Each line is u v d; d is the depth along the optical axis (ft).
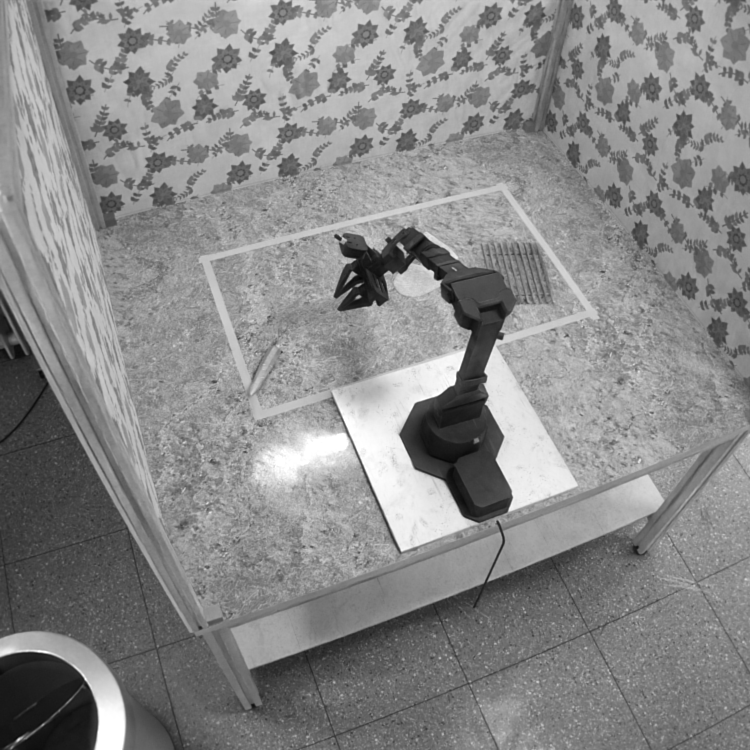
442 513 4.868
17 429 8.137
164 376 5.448
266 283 6.022
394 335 5.769
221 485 4.956
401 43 6.115
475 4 6.062
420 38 6.143
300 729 6.476
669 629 7.148
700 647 7.042
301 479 5.013
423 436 5.116
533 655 6.967
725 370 5.724
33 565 7.224
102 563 7.291
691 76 5.235
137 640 6.862
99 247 6.187
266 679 6.726
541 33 6.551
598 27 6.067
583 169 6.951
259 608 4.481
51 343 2.155
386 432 5.210
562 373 5.631
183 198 6.527
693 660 6.964
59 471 7.864
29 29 4.394
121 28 5.095
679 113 5.486
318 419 5.296
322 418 5.302
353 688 6.719
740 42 4.684
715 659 6.971
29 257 1.866
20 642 4.788
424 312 5.918
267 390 5.419
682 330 5.943
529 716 6.624
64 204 4.085
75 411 2.408
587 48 6.306
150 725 5.582
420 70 6.408
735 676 6.870
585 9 6.148
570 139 7.003
